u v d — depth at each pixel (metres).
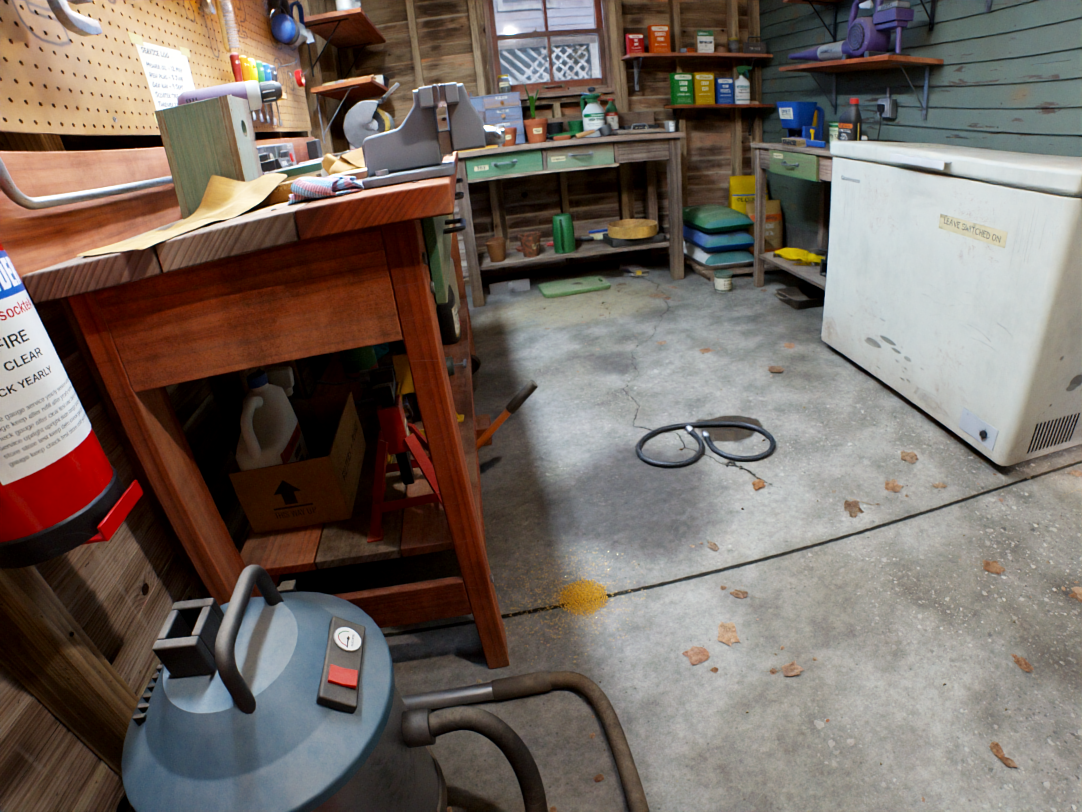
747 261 3.255
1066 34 1.442
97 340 0.650
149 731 0.502
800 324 2.564
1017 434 1.344
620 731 0.907
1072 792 0.712
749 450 1.690
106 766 0.685
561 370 2.316
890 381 1.865
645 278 3.405
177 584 0.981
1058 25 1.461
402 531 1.059
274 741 0.493
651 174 3.442
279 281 0.676
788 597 1.170
